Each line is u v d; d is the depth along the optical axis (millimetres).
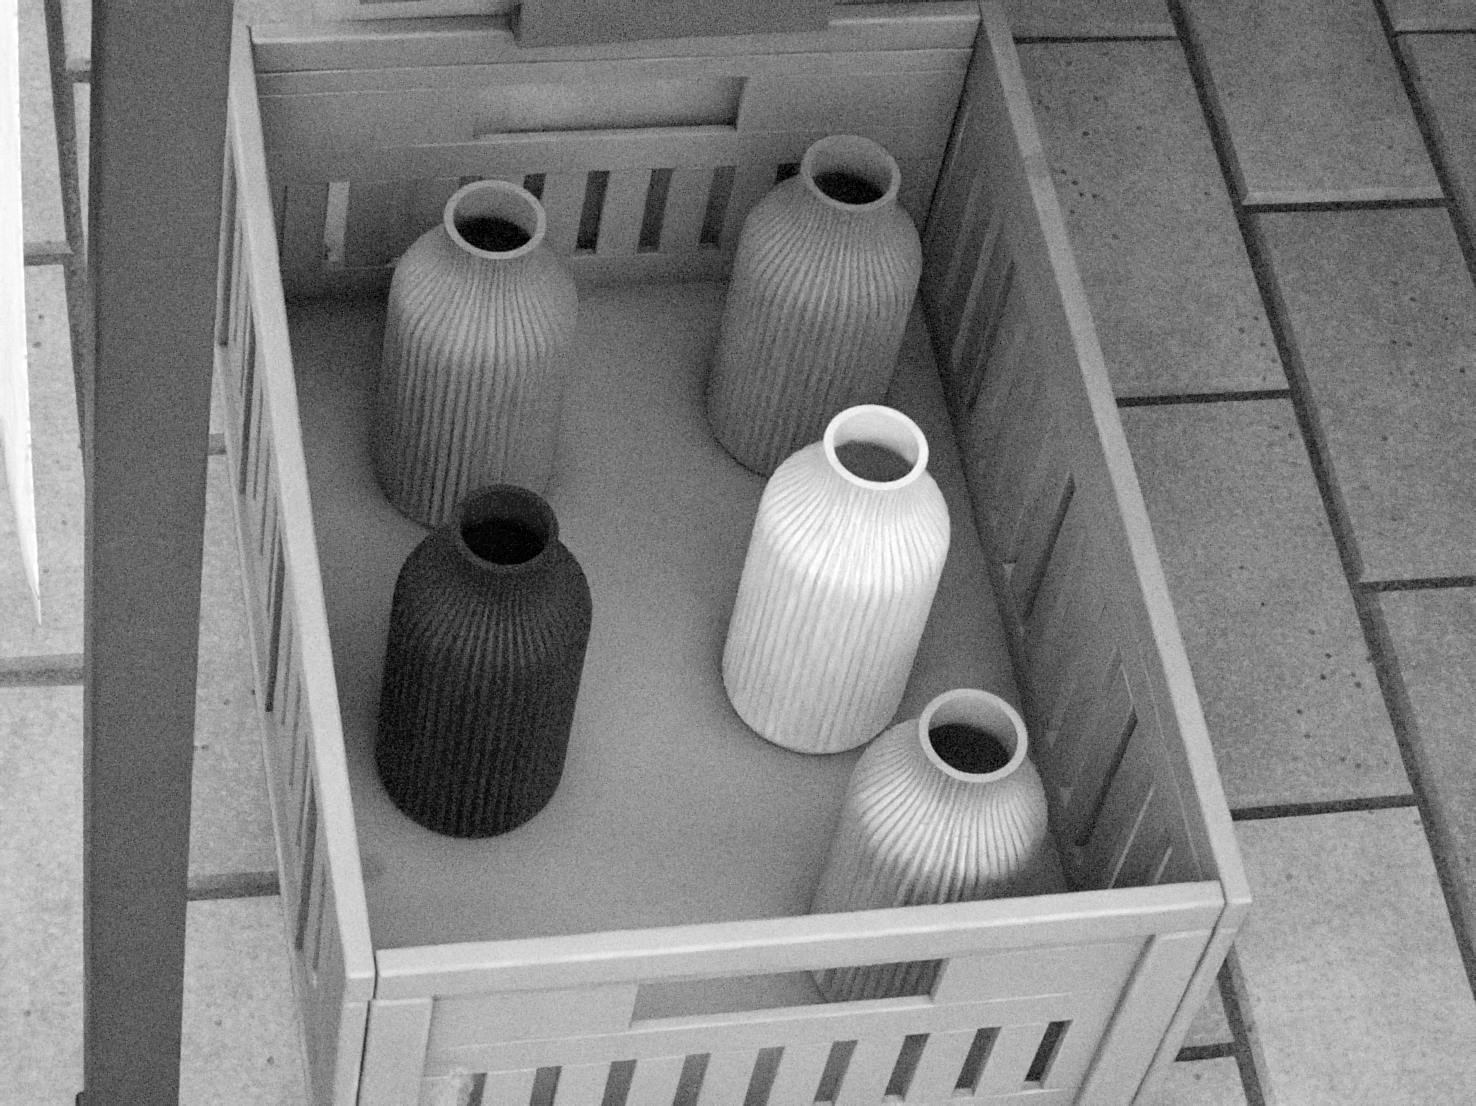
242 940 1404
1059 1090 1377
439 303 1409
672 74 1480
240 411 1496
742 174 1537
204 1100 1365
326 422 1521
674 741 1461
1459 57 1754
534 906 1411
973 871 1314
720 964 1244
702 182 1536
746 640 1439
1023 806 1320
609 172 1522
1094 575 1392
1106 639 1383
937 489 1402
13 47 816
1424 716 1539
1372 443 1616
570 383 1550
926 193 1567
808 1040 1310
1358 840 1501
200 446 1000
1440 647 1560
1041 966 1295
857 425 1379
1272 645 1549
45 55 1630
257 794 1440
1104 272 1646
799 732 1452
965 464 1549
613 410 1545
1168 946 1289
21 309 856
